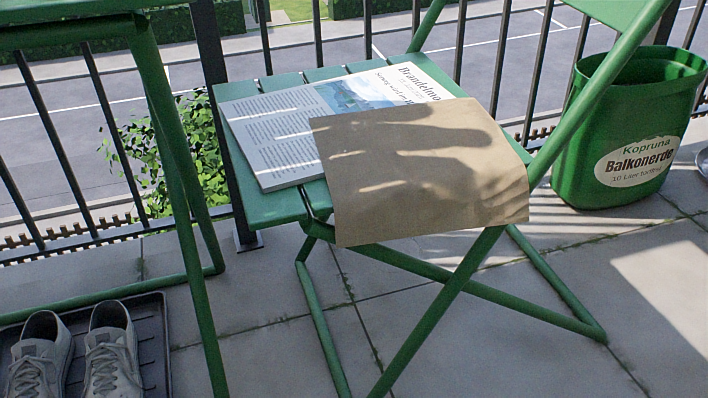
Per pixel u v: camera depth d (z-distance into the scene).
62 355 0.995
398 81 0.876
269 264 1.220
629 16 0.624
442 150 0.721
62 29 0.430
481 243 0.736
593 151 1.204
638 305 1.102
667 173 1.317
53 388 0.938
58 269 1.228
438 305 0.783
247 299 1.142
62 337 0.999
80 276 1.209
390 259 0.731
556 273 1.175
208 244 0.995
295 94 0.852
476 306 1.110
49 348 0.954
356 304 1.122
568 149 1.248
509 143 0.741
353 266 1.207
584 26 1.223
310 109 0.814
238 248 1.254
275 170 0.694
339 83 0.877
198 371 1.010
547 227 1.289
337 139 0.745
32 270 1.228
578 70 1.174
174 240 1.291
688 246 1.228
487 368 0.997
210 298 1.147
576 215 1.320
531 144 1.384
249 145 0.741
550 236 1.265
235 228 1.318
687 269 1.174
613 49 0.626
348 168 0.692
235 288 1.167
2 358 1.039
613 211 1.328
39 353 0.942
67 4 0.404
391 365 0.841
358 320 1.090
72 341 1.043
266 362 1.020
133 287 1.151
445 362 1.009
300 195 0.667
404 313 1.101
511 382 0.974
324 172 0.686
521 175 0.693
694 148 1.526
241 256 1.242
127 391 0.921
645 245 1.234
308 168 0.695
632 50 0.617
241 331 1.078
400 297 1.134
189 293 1.160
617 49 0.621
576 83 1.180
